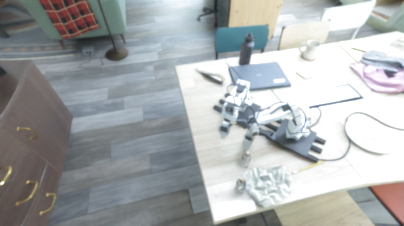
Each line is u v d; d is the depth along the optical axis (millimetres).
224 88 1298
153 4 3678
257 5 2625
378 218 1562
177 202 1582
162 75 2498
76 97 2248
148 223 1490
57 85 2358
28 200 1250
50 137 1508
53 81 2398
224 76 1370
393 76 1384
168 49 2837
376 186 1230
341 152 1027
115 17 2586
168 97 2270
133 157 1811
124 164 1769
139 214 1526
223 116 848
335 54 1538
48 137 1486
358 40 1644
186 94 1260
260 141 1057
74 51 2758
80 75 2472
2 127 1160
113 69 2552
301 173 954
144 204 1570
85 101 2214
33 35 2951
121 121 2054
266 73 1358
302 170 963
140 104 2198
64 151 1658
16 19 3164
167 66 2607
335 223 1101
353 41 1636
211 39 3011
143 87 2362
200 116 1153
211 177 934
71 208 1552
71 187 1645
